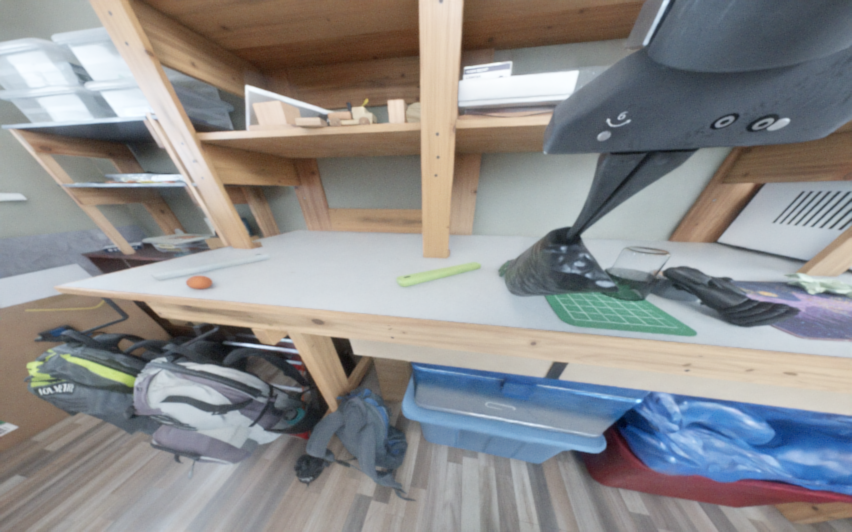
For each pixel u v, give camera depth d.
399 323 0.350
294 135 0.536
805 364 0.271
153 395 0.394
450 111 0.445
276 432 0.578
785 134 0.103
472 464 0.826
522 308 0.374
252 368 1.273
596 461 0.749
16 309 0.871
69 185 0.846
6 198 0.878
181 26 0.539
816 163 0.529
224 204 0.661
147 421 0.542
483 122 0.461
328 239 0.906
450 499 0.732
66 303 0.976
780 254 0.642
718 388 0.408
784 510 0.694
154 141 0.944
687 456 0.517
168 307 0.477
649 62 0.093
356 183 0.945
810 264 0.507
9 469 0.812
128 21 0.445
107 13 0.443
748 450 0.515
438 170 0.512
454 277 0.508
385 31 0.570
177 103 0.526
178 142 0.573
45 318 0.931
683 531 0.663
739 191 0.733
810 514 0.645
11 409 0.877
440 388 0.614
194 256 0.673
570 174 0.799
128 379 0.491
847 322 0.330
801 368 0.303
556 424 0.609
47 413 0.952
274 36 0.587
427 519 0.688
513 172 0.825
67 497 0.738
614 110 0.105
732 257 0.658
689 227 0.819
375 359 0.885
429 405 0.685
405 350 0.498
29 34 0.820
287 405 0.613
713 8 0.072
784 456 0.515
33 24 0.800
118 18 0.445
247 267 0.576
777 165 0.596
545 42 0.611
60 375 0.441
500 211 0.915
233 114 0.866
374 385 1.161
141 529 0.668
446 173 0.513
